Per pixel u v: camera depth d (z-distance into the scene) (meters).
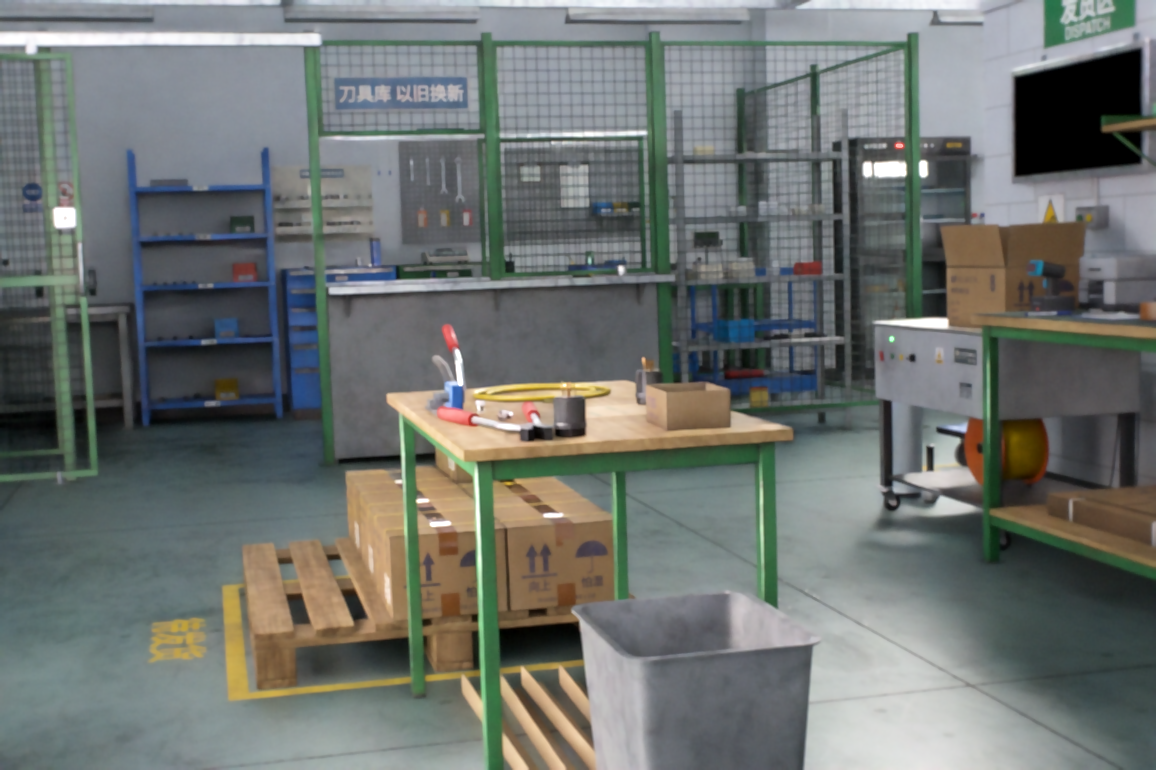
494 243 7.858
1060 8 5.716
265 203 10.305
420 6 9.436
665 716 2.270
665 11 9.817
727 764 2.307
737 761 2.311
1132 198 5.346
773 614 2.491
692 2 9.850
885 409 5.873
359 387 7.759
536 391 3.549
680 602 2.632
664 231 8.074
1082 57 5.495
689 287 10.394
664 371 8.142
